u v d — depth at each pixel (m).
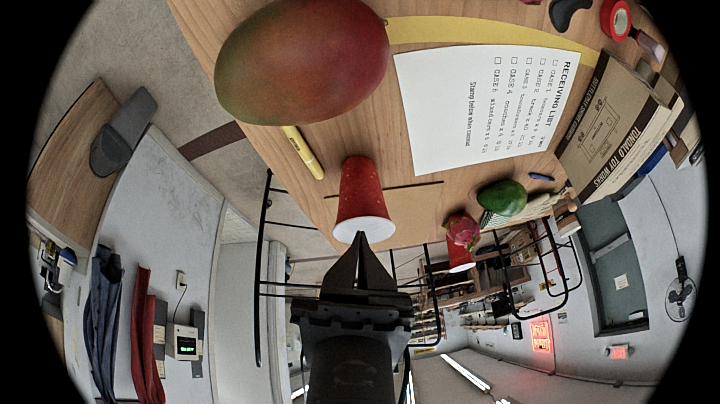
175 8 0.085
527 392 1.801
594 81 0.163
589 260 1.810
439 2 0.135
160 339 0.669
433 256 3.769
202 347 0.978
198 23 0.112
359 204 0.264
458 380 3.563
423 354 7.142
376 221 0.318
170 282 0.923
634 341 0.624
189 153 1.170
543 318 2.639
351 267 0.159
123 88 0.557
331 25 0.096
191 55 0.636
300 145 0.267
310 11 0.090
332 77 0.117
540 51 0.160
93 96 0.377
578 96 0.204
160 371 0.570
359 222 0.324
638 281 0.896
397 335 0.128
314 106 0.134
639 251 0.858
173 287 0.937
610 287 1.371
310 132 0.270
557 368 1.903
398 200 0.427
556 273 2.414
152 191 0.887
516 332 3.460
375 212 0.258
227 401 1.638
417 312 7.651
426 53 0.185
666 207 0.505
